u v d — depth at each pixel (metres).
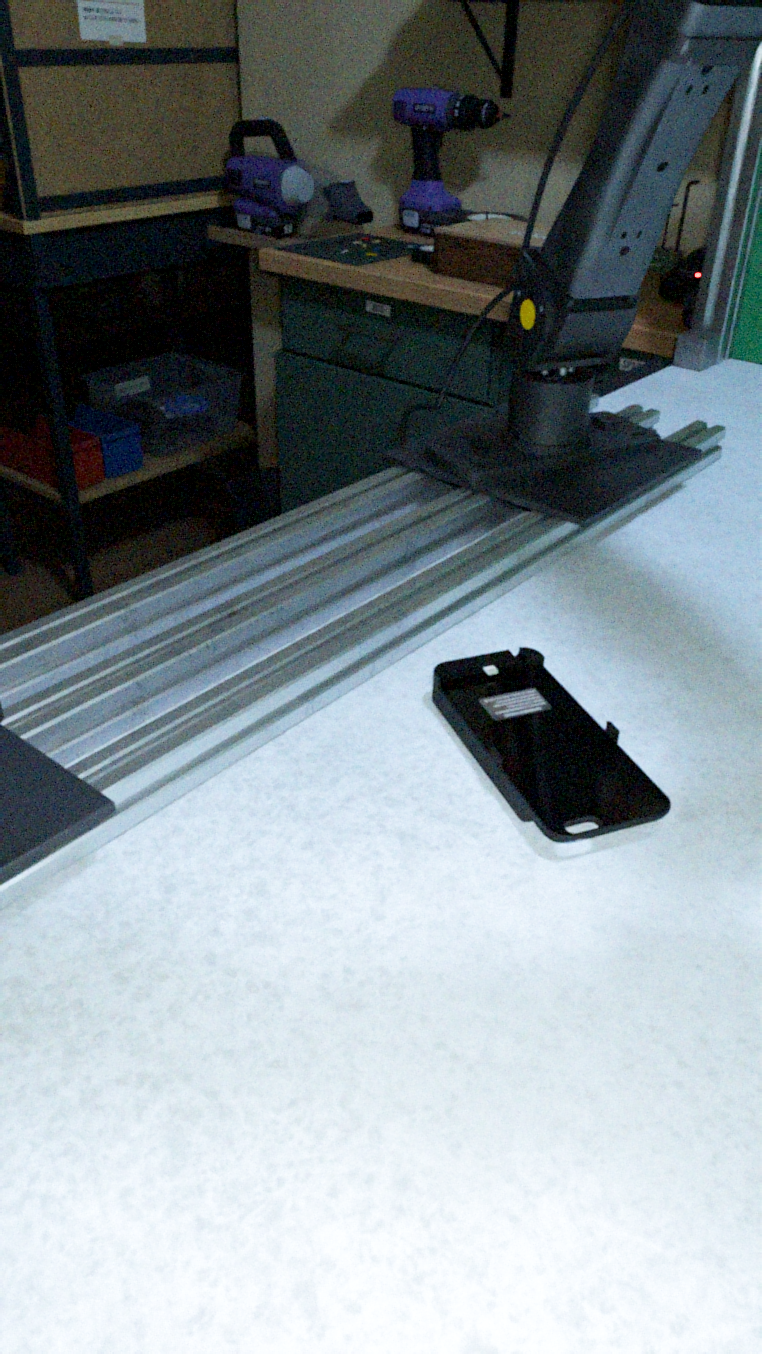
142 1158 0.352
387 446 1.746
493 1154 0.356
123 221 2.081
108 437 2.282
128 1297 0.314
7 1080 0.377
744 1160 0.356
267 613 0.613
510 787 0.505
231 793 0.517
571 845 0.490
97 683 0.552
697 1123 0.368
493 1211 0.339
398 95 1.790
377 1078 0.381
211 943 0.434
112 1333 0.306
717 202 1.105
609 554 0.757
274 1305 0.313
